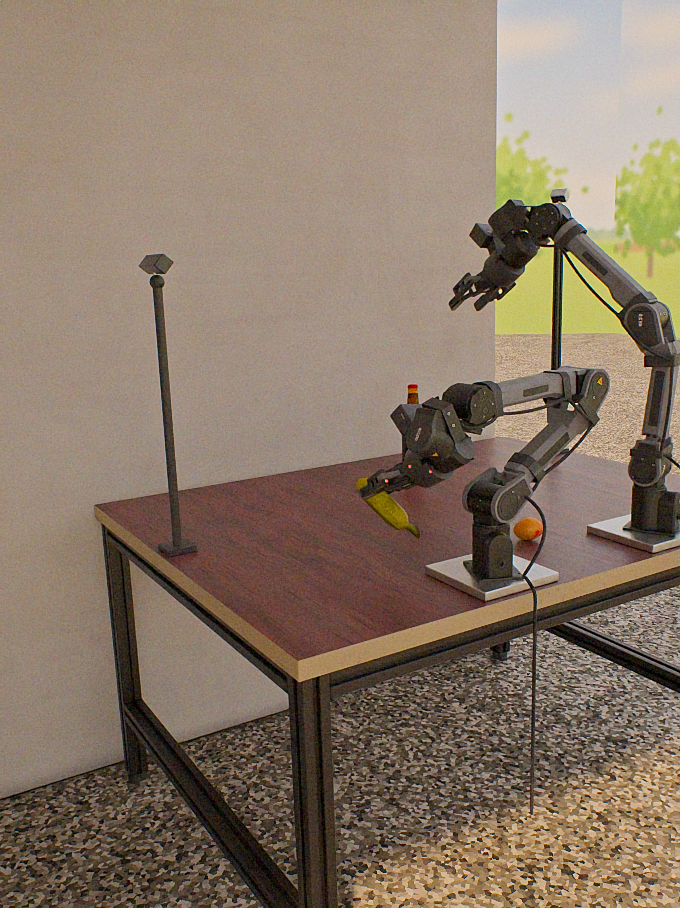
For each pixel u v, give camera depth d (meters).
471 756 2.272
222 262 2.201
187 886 1.829
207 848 1.947
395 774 2.204
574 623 2.528
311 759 1.279
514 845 1.922
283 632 1.319
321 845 1.330
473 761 2.249
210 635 2.371
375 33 2.304
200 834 1.996
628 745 2.299
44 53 1.908
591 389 1.526
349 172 2.337
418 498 2.040
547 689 2.611
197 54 2.077
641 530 1.683
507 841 1.936
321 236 2.329
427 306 2.543
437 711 2.505
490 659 2.819
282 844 1.952
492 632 1.441
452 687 2.643
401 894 1.785
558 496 2.017
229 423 2.289
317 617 1.371
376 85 2.333
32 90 1.909
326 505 2.007
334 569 1.584
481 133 2.532
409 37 2.358
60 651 2.165
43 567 2.107
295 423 2.389
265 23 2.148
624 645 2.374
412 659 1.356
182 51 2.058
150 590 2.258
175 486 1.686
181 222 2.129
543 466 1.514
